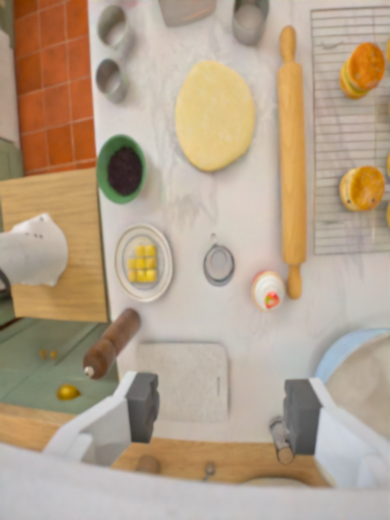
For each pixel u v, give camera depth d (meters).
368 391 0.426
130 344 0.504
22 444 0.608
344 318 0.432
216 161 0.405
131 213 0.461
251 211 0.429
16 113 1.401
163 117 0.426
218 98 0.389
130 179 0.420
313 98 0.371
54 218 0.622
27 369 0.850
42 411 0.616
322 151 0.381
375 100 0.357
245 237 0.437
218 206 0.436
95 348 0.339
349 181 0.353
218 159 0.404
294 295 0.402
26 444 0.605
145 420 0.081
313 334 0.445
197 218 0.445
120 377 0.521
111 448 0.074
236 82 0.381
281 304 0.410
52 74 1.343
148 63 0.415
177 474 0.541
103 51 0.423
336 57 0.370
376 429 0.402
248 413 0.490
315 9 0.363
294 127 0.356
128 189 0.430
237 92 0.382
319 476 0.490
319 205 0.410
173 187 0.443
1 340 1.091
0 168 1.231
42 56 1.335
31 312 0.679
